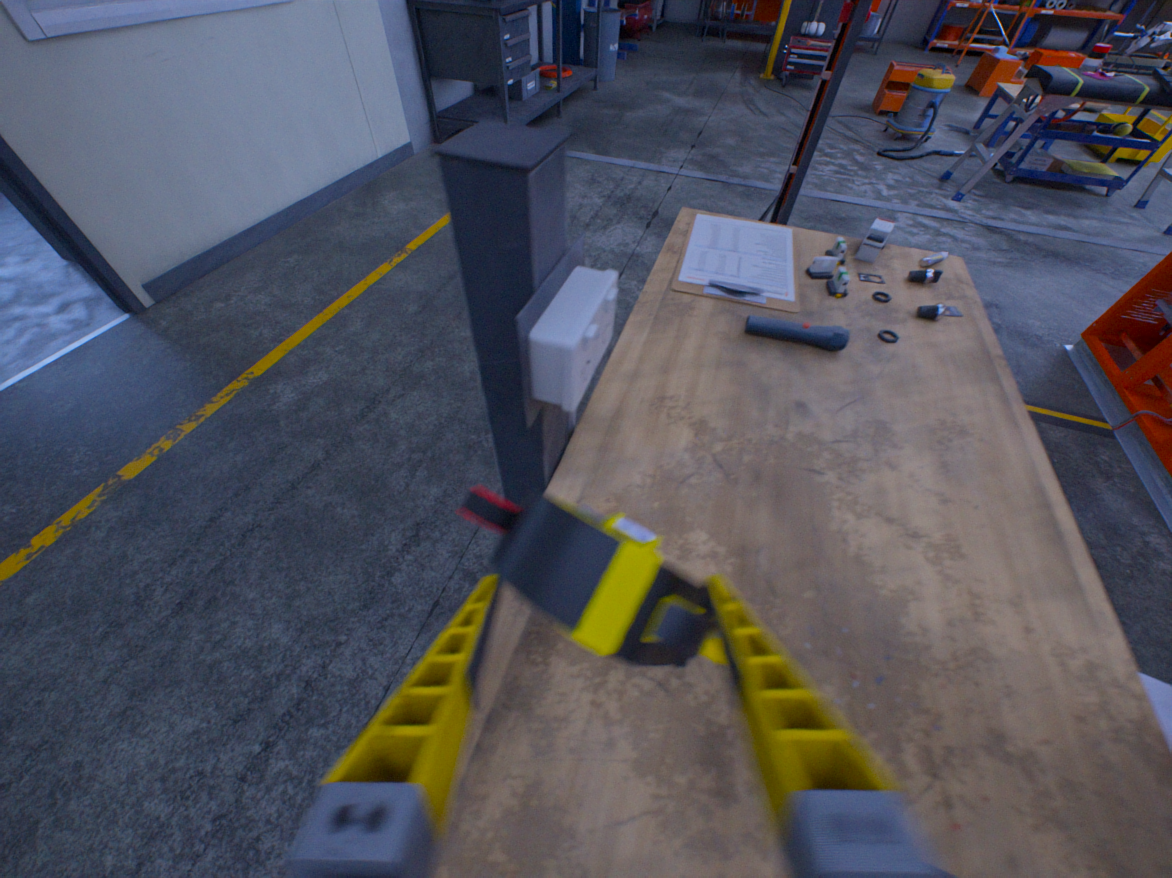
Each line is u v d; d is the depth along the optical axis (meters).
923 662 0.413
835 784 0.100
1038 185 3.659
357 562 1.381
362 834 0.081
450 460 1.647
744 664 0.115
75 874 0.926
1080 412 1.930
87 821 0.979
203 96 2.165
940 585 0.462
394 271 2.471
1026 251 2.891
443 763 0.101
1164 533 1.550
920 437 0.595
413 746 0.100
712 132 4.263
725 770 0.356
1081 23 7.052
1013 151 4.206
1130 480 1.697
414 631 1.257
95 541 1.396
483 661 0.132
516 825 0.330
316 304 2.246
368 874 0.079
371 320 2.177
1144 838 0.338
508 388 0.423
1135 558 1.483
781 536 0.492
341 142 2.956
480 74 3.358
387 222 2.844
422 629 1.261
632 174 3.508
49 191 1.768
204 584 1.321
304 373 1.919
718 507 0.514
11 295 2.206
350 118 2.971
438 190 3.187
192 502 1.497
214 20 2.123
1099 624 0.442
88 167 1.854
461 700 0.114
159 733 1.085
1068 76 2.819
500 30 3.088
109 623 1.242
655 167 3.622
